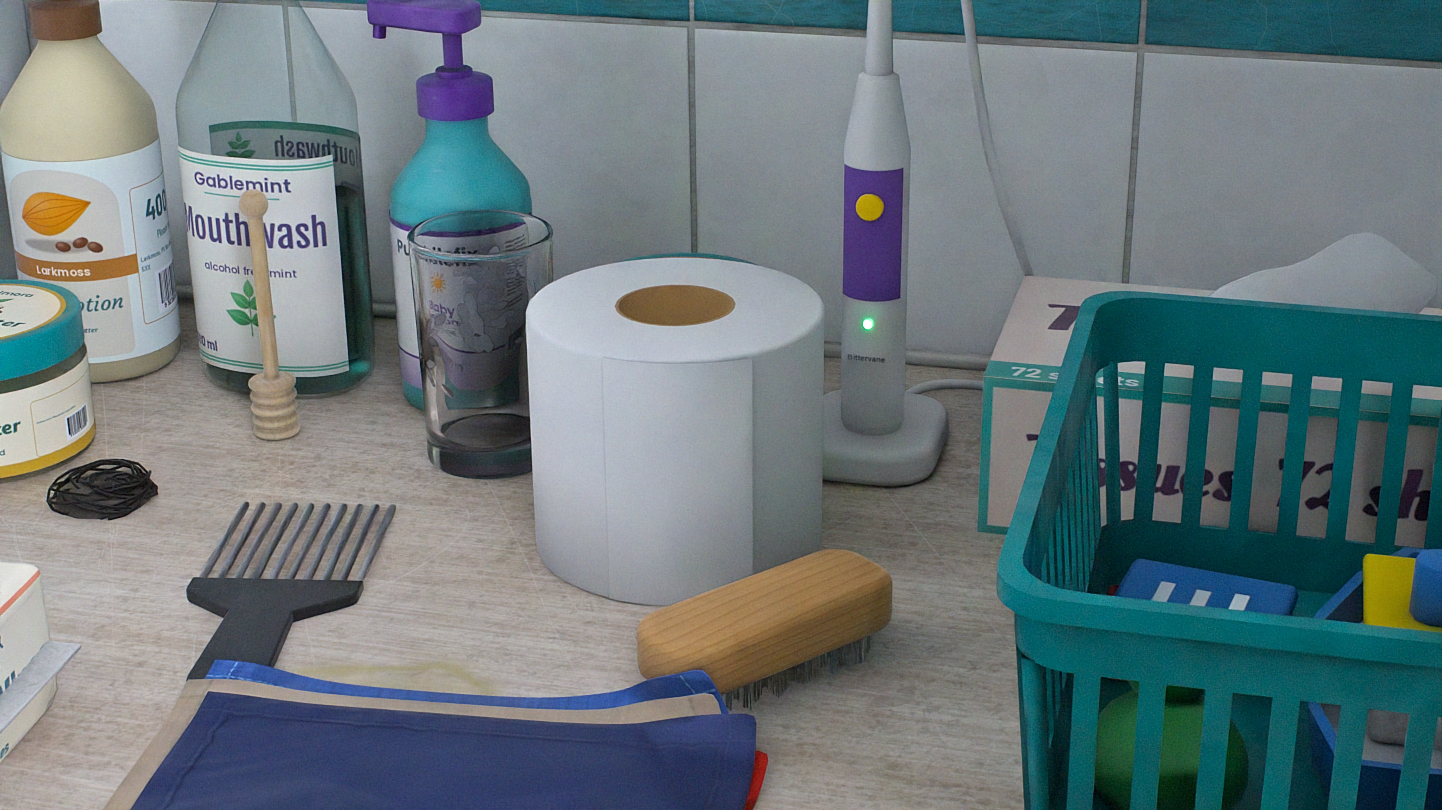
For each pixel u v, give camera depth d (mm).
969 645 776
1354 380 777
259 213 912
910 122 988
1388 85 927
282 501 890
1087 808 606
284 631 780
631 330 793
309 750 704
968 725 726
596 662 767
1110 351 790
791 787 692
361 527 868
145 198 989
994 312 1012
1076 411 723
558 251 1057
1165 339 790
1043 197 985
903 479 895
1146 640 576
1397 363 771
